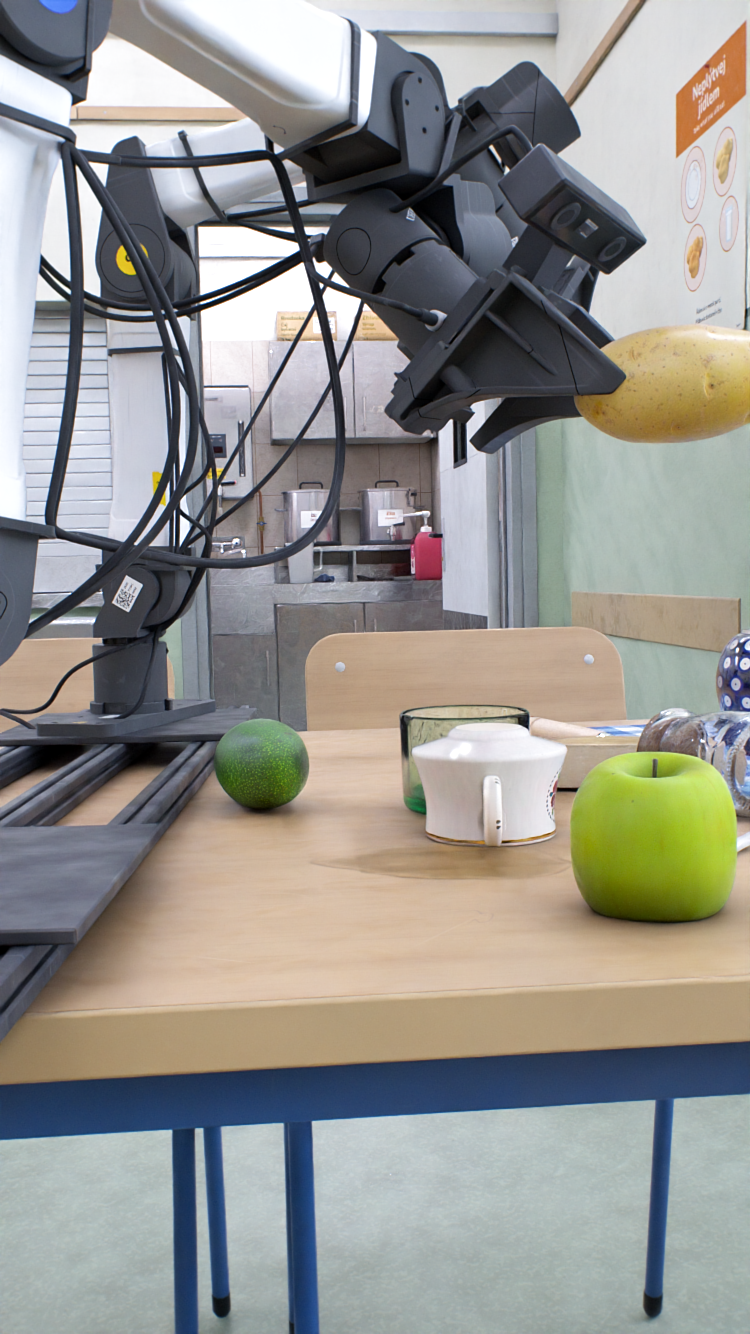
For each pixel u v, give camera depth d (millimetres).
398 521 6596
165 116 3940
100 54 3925
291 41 688
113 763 1008
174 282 1063
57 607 589
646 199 3237
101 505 4182
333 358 758
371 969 496
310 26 696
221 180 1060
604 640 1539
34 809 755
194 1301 1212
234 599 6215
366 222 758
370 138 730
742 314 2645
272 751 813
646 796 544
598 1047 474
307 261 755
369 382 6535
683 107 2955
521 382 698
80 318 570
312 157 761
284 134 737
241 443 1080
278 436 6508
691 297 2939
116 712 1101
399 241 750
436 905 589
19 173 567
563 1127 2151
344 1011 464
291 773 815
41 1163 2066
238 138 1056
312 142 730
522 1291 1665
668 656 3182
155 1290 1689
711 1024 477
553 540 4166
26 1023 454
